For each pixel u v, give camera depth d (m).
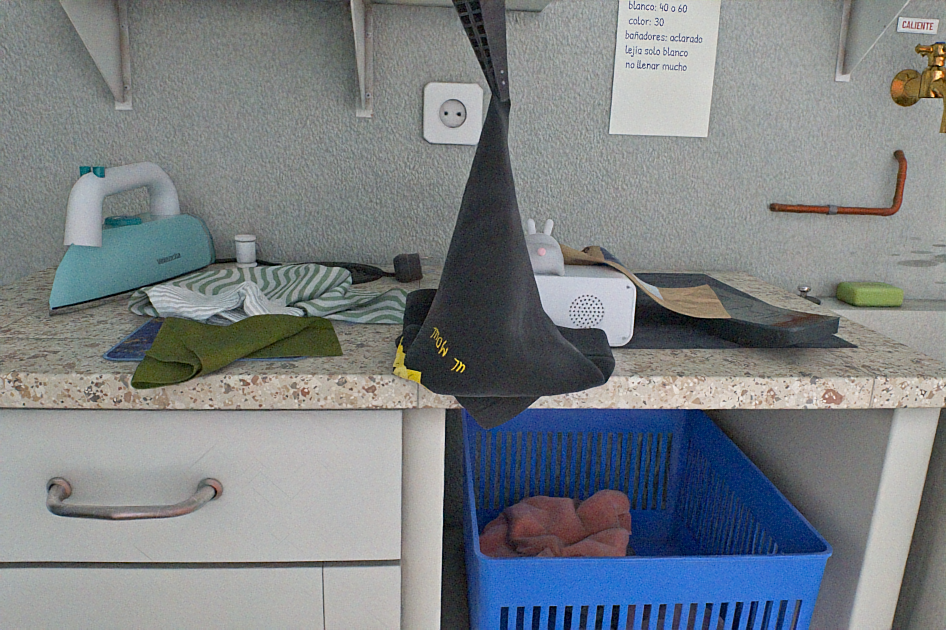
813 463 0.811
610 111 1.029
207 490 0.595
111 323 0.699
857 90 1.051
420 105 1.005
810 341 0.721
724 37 1.016
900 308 1.067
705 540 1.021
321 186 1.021
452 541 1.129
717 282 1.001
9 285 0.840
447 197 1.040
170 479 0.602
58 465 0.591
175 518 0.612
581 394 0.597
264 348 0.627
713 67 1.023
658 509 1.145
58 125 0.970
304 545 0.628
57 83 0.956
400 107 1.003
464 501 1.033
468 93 0.996
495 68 0.585
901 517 0.699
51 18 0.934
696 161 1.058
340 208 1.031
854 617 0.726
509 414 0.591
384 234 1.046
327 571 0.637
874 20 0.961
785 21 1.017
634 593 0.701
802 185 1.081
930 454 0.684
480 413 0.589
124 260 0.795
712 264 1.101
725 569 0.700
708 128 1.047
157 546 0.617
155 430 0.590
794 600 0.717
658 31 1.004
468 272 0.558
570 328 0.645
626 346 0.680
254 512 0.616
